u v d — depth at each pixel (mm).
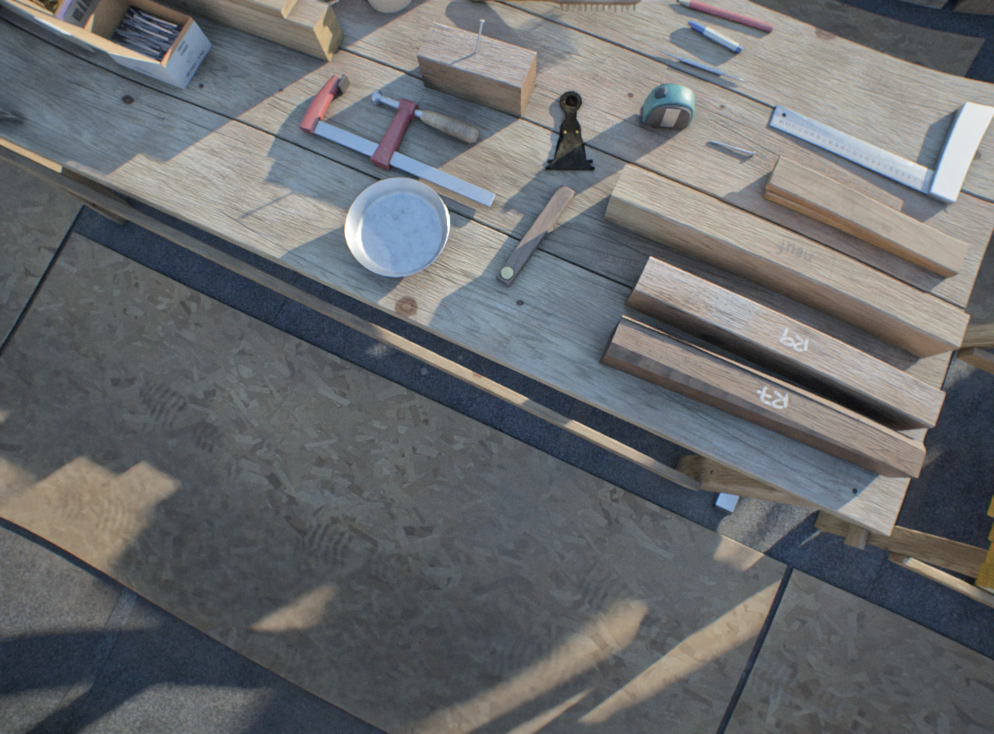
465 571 1600
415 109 880
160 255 1785
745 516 1606
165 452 1680
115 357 1730
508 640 1569
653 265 765
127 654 1603
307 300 1237
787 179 823
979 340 1359
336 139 881
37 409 1714
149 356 1726
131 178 900
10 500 1674
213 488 1659
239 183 890
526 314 843
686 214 774
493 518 1619
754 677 1531
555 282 849
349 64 916
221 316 1737
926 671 1516
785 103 880
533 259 855
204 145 903
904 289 749
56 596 1635
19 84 933
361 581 1606
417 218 857
